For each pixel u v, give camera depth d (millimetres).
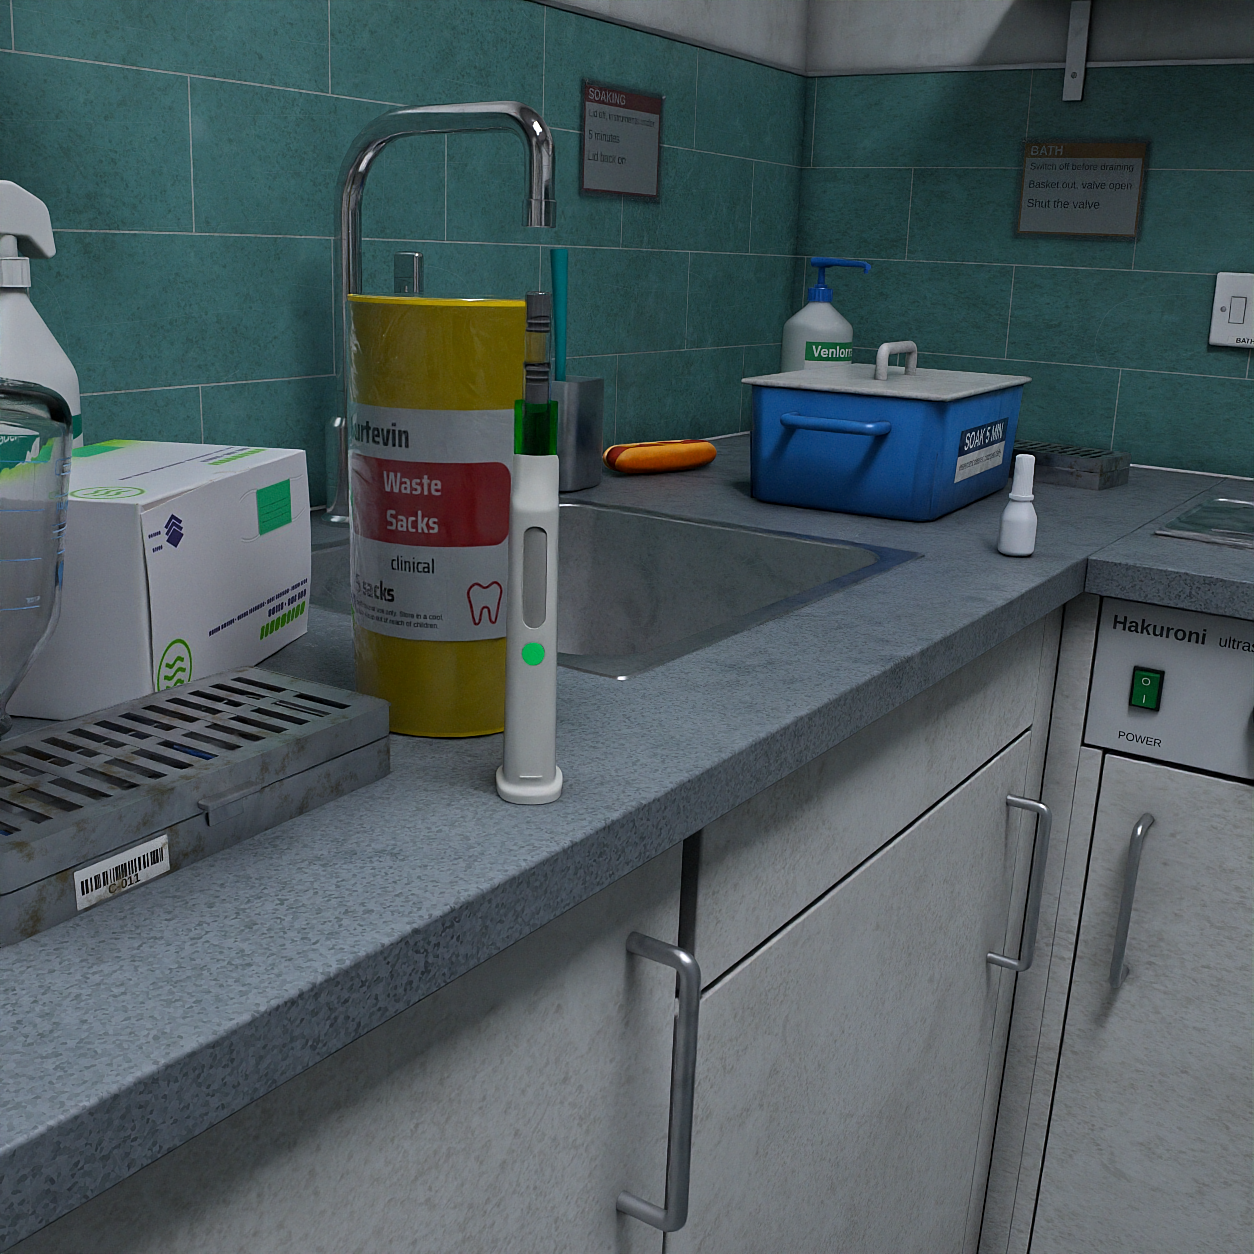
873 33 1766
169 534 654
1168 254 1612
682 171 1617
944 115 1730
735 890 734
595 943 622
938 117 1735
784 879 786
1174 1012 1198
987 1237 1357
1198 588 1093
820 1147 920
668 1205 667
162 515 647
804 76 1818
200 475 706
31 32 917
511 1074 583
